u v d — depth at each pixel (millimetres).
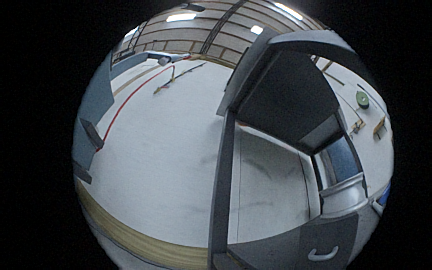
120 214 159
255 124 583
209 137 530
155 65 718
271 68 250
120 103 326
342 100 1015
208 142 512
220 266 125
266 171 588
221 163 339
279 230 424
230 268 111
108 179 181
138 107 399
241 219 390
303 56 164
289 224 468
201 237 287
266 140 740
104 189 146
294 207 550
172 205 306
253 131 721
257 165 579
